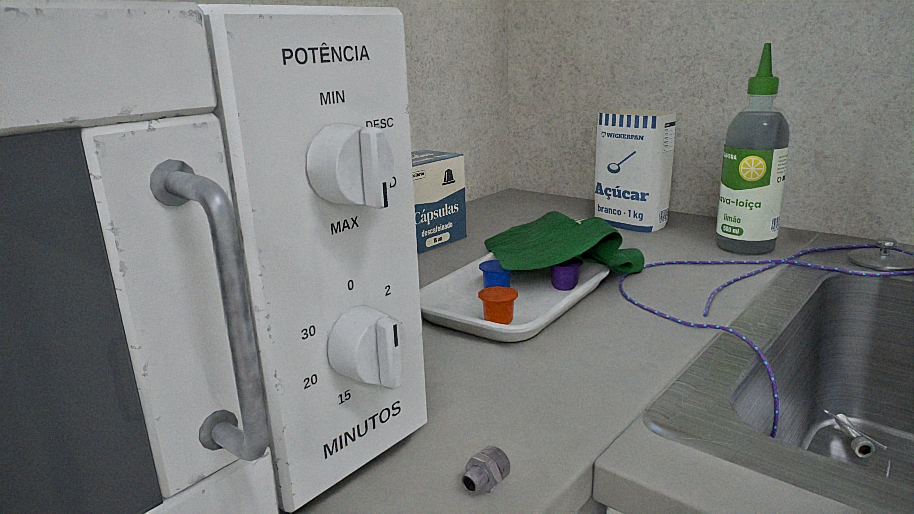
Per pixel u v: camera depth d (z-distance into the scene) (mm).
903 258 695
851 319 696
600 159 864
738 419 431
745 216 736
